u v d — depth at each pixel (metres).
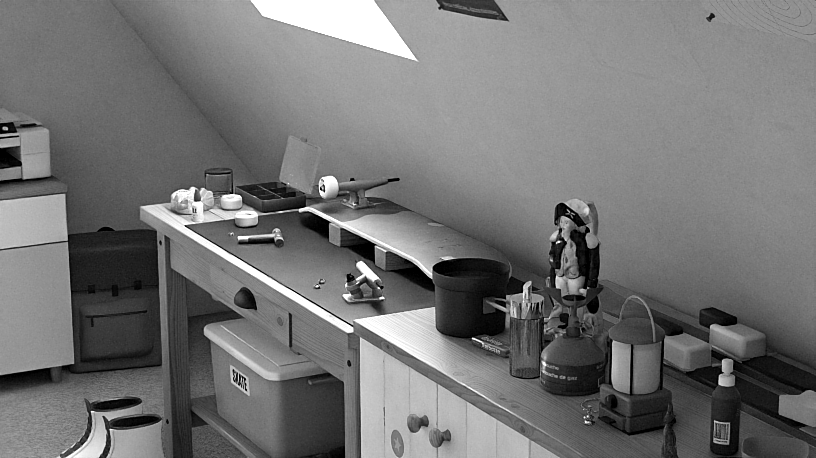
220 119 5.784
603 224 3.585
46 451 4.891
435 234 4.011
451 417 3.191
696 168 2.985
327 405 4.295
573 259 3.165
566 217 3.159
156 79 5.845
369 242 4.188
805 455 2.718
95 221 5.853
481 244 3.937
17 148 5.290
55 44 5.662
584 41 2.942
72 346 5.372
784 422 2.890
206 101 5.738
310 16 4.212
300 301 3.747
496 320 3.377
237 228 4.326
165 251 4.532
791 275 3.019
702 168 2.965
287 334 3.912
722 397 2.767
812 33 2.327
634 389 2.879
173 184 5.953
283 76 4.700
